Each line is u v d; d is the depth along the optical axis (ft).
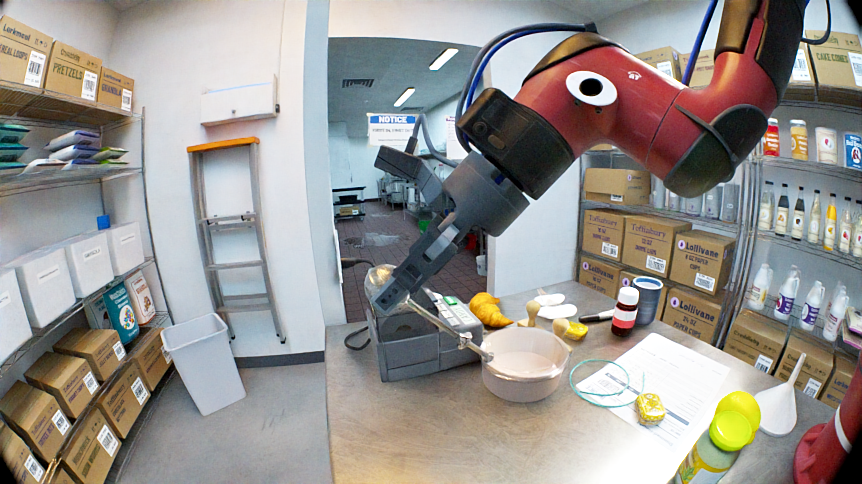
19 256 1.174
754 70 0.303
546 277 7.533
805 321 1.638
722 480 0.421
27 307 0.993
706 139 0.444
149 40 3.536
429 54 10.722
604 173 6.362
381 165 0.888
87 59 1.840
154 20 3.436
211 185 4.759
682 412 0.906
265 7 4.324
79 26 1.741
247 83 4.596
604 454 0.858
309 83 1.845
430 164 23.612
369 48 9.708
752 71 0.308
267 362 5.680
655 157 0.585
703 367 1.144
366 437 1.120
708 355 1.225
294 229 5.438
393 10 5.134
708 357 1.208
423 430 1.169
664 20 4.500
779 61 0.236
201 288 4.993
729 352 3.217
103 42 2.752
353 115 22.779
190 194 4.636
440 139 20.895
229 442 3.388
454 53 10.640
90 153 2.518
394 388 1.477
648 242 5.320
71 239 2.353
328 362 1.703
